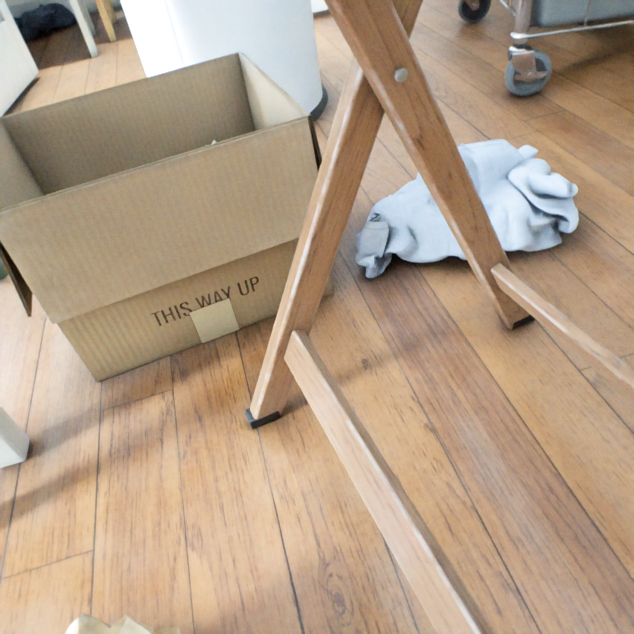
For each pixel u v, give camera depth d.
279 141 0.507
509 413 0.509
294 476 0.493
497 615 0.388
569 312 0.592
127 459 0.532
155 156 0.724
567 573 0.402
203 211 0.515
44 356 0.661
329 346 0.606
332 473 0.490
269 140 0.504
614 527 0.421
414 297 0.645
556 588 0.396
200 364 0.613
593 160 0.810
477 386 0.537
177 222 0.511
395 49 0.326
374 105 0.368
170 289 0.571
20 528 0.493
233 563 0.442
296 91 0.987
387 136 0.962
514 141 0.885
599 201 0.733
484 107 0.992
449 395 0.534
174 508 0.486
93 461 0.536
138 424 0.562
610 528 0.421
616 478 0.449
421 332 0.602
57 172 0.688
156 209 0.498
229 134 0.743
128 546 0.466
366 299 0.654
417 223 0.664
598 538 0.417
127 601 0.432
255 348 0.620
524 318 0.577
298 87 0.987
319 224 0.411
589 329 0.571
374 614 0.400
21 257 0.477
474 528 0.436
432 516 0.448
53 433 0.570
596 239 0.676
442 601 0.306
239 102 0.721
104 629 0.349
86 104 0.652
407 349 0.586
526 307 0.482
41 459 0.547
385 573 0.420
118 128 0.683
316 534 0.450
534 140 0.878
